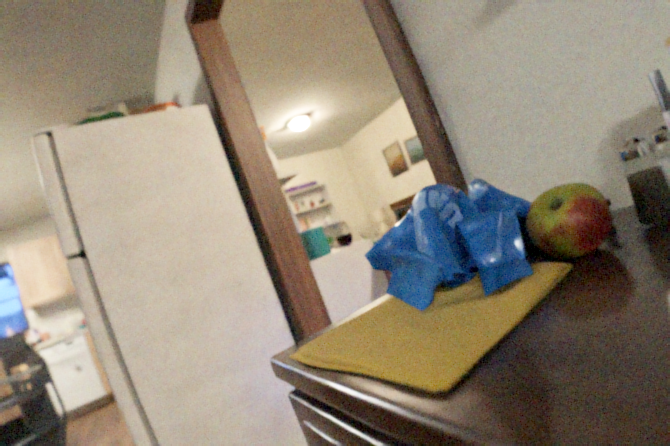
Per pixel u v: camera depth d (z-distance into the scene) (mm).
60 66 1892
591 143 435
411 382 209
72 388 3562
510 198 373
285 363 343
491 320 248
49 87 2019
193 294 1340
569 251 302
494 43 502
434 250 335
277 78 3163
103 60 2018
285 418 1399
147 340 1231
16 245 4045
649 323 162
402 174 5584
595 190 296
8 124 2157
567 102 445
